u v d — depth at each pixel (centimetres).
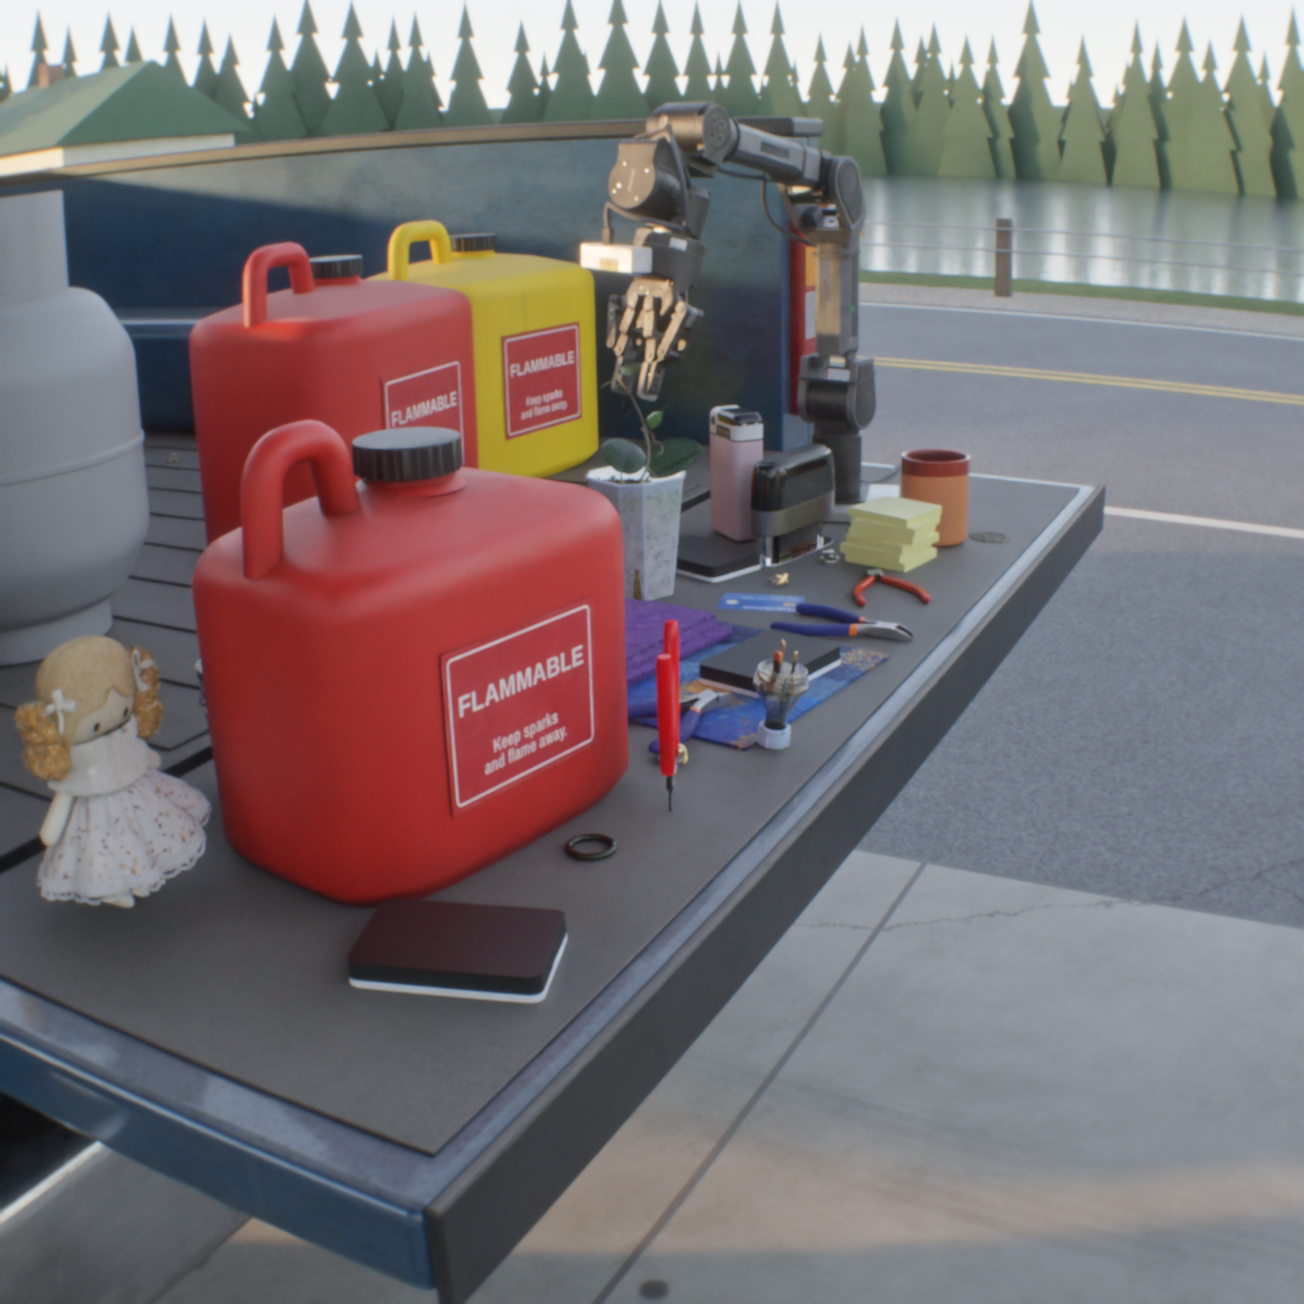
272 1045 76.3
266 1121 70.3
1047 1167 187.5
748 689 124.1
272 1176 68.2
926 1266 170.4
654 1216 181.8
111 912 89.9
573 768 100.8
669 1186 187.7
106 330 133.6
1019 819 290.8
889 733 116.5
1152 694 353.8
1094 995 228.0
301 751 87.4
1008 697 354.5
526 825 97.8
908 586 152.3
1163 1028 217.5
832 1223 179.4
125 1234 97.5
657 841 99.7
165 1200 101.4
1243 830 281.2
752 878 93.9
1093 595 431.8
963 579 156.5
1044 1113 199.2
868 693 125.2
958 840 283.0
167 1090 72.4
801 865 101.2
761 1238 177.1
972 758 320.3
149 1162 73.4
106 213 271.4
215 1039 76.7
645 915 90.1
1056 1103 201.3
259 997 80.9
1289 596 428.5
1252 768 309.5
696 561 158.2
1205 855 272.0
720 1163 192.2
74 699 83.8
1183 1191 179.9
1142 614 413.9
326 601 83.6
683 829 101.4
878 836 285.8
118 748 87.6
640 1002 80.4
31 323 125.7
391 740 87.1
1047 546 167.8
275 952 85.7
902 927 252.0
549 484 100.3
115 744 87.4
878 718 120.8
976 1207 180.7
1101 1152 189.6
